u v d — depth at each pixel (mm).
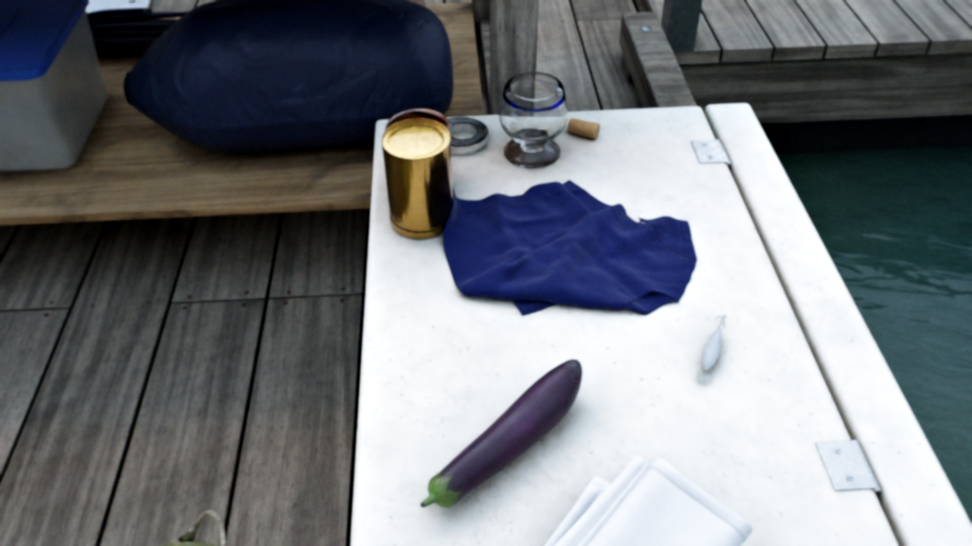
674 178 1194
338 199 1547
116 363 1562
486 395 920
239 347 1587
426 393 923
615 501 767
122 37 2013
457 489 796
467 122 1281
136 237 1822
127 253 1784
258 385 1519
